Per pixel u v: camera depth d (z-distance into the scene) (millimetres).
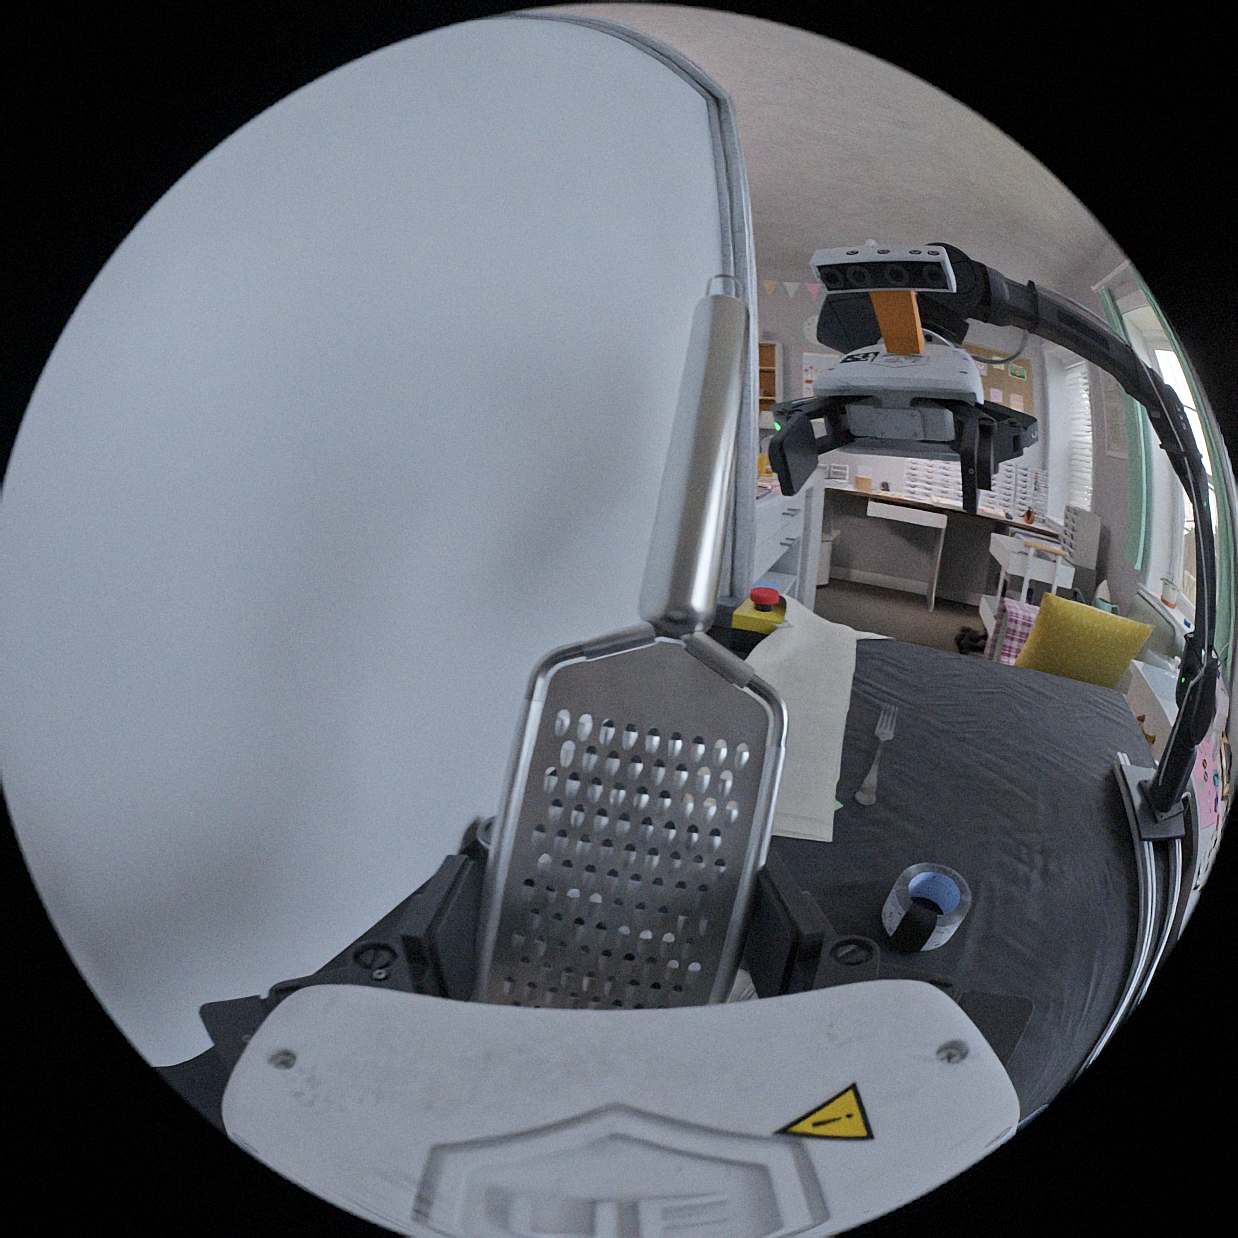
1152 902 142
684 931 115
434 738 328
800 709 554
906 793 411
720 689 130
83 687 113
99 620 122
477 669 355
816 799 414
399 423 254
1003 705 533
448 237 234
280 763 224
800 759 469
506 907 117
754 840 118
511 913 117
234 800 197
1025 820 345
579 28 138
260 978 198
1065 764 402
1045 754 427
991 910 267
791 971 88
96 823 112
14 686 53
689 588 127
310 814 243
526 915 117
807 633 725
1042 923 234
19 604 60
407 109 141
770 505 1311
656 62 302
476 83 162
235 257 124
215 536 174
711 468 133
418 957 85
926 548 3391
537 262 308
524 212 277
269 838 217
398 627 287
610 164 335
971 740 474
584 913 117
